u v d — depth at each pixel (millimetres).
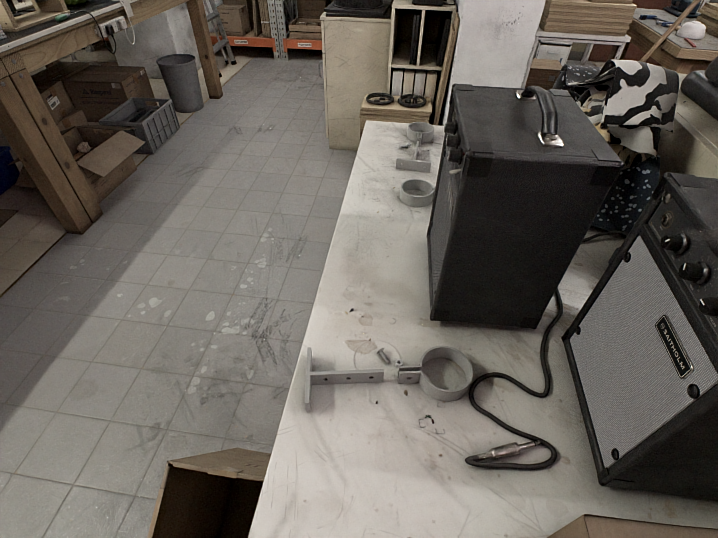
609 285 453
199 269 1799
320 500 416
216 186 2298
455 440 464
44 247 1893
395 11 1966
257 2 3751
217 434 1258
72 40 1787
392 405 495
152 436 1249
